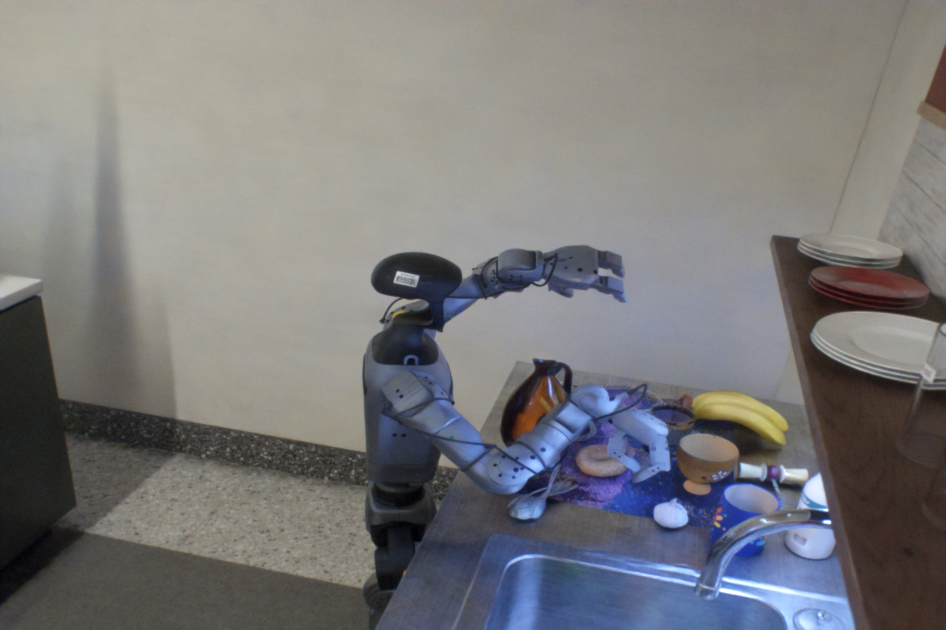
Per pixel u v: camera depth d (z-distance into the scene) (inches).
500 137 85.44
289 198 93.69
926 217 52.20
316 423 107.97
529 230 89.50
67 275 105.21
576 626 51.12
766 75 77.50
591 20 78.44
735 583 48.51
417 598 45.50
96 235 101.46
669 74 79.23
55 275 105.60
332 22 83.56
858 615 22.73
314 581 93.01
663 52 78.43
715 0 75.48
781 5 74.56
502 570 48.03
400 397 51.99
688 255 87.12
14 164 99.17
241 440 111.09
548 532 51.77
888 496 27.77
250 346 104.42
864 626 22.08
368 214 92.58
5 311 78.03
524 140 85.07
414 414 51.70
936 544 25.49
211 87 89.46
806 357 37.97
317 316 100.26
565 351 95.44
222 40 86.79
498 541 50.41
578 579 49.68
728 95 79.00
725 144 81.14
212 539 98.32
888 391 35.29
